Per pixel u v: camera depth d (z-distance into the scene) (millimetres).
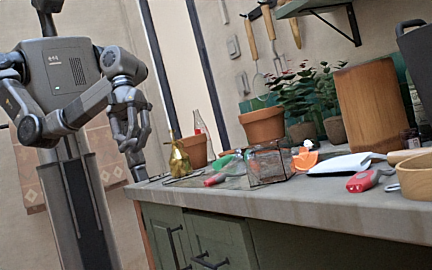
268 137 1432
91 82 1781
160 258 1481
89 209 1890
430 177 466
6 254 2415
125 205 2729
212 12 1874
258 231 913
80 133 1922
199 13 1978
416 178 480
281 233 937
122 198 2725
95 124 2535
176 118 2555
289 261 939
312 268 963
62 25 2679
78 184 1876
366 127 778
